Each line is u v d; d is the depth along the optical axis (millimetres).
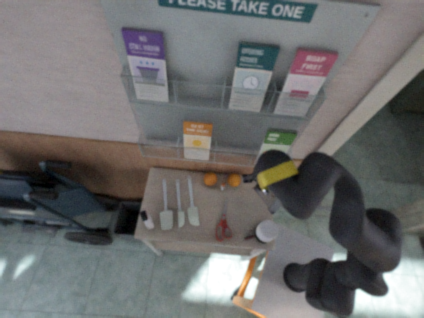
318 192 439
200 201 1133
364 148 2370
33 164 1294
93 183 1490
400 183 2196
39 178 1196
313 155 463
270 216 1123
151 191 1140
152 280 1645
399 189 2164
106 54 643
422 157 2368
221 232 1056
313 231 1906
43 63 686
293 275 1032
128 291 1602
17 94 813
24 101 843
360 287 594
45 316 1503
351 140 2409
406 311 1674
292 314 1039
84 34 596
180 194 1143
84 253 1698
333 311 732
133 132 968
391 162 2308
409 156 2362
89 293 1580
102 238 1530
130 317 1533
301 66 596
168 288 1628
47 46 635
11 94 815
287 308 1049
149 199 1119
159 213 1089
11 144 1111
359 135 2450
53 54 656
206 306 1593
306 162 465
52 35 605
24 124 972
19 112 902
